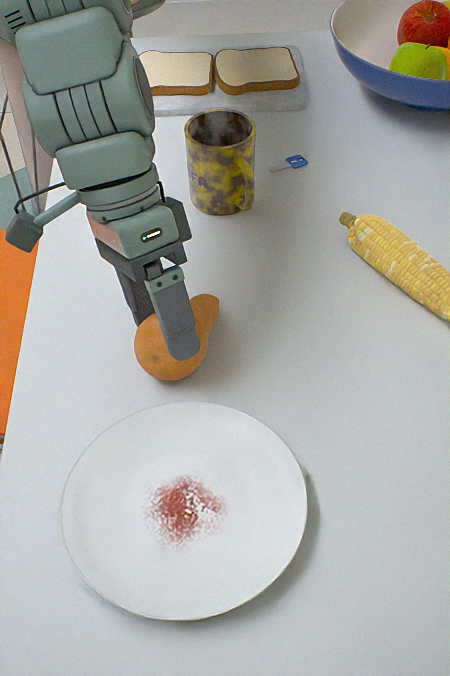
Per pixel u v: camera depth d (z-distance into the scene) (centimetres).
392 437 67.8
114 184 61.4
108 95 57.3
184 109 103.5
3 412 104.1
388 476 65.1
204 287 81.2
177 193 92.4
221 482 64.3
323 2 265.6
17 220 61.9
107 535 60.9
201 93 105.3
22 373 73.6
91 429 69.0
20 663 55.1
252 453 65.7
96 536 60.7
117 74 57.0
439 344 75.1
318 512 62.9
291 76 106.0
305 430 68.4
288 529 60.2
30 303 80.1
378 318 77.6
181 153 98.1
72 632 56.5
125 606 55.8
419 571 59.2
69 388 72.2
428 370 72.9
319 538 61.3
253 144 84.5
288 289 80.8
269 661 54.8
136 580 58.1
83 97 57.5
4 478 65.7
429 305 76.2
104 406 70.7
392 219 88.3
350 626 56.4
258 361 74.1
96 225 66.4
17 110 145.0
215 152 82.4
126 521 62.0
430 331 76.3
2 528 62.4
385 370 73.0
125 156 59.5
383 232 79.9
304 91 105.8
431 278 75.8
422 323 77.1
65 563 60.3
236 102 104.2
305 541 61.1
